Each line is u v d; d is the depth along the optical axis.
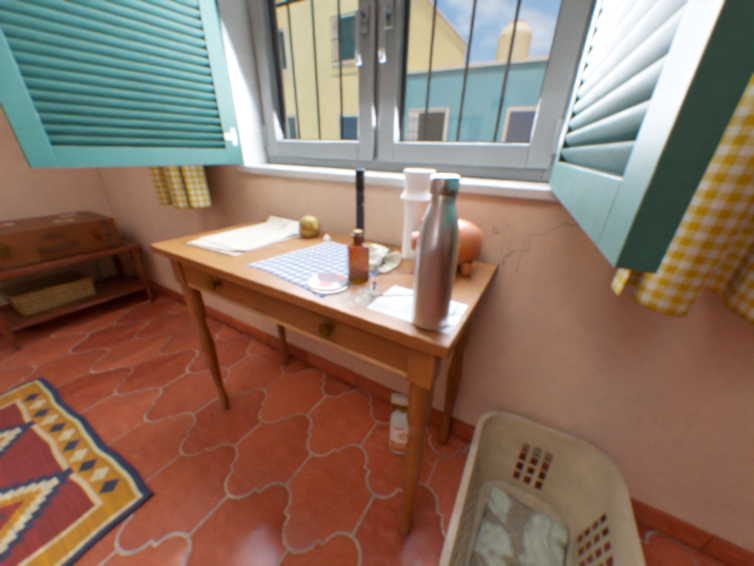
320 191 1.086
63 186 1.873
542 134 0.768
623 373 0.788
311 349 1.493
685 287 0.490
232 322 1.801
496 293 0.886
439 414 1.183
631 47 0.295
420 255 0.473
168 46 0.923
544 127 0.761
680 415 0.755
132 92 0.881
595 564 0.725
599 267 0.726
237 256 0.843
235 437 1.144
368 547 0.839
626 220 0.195
